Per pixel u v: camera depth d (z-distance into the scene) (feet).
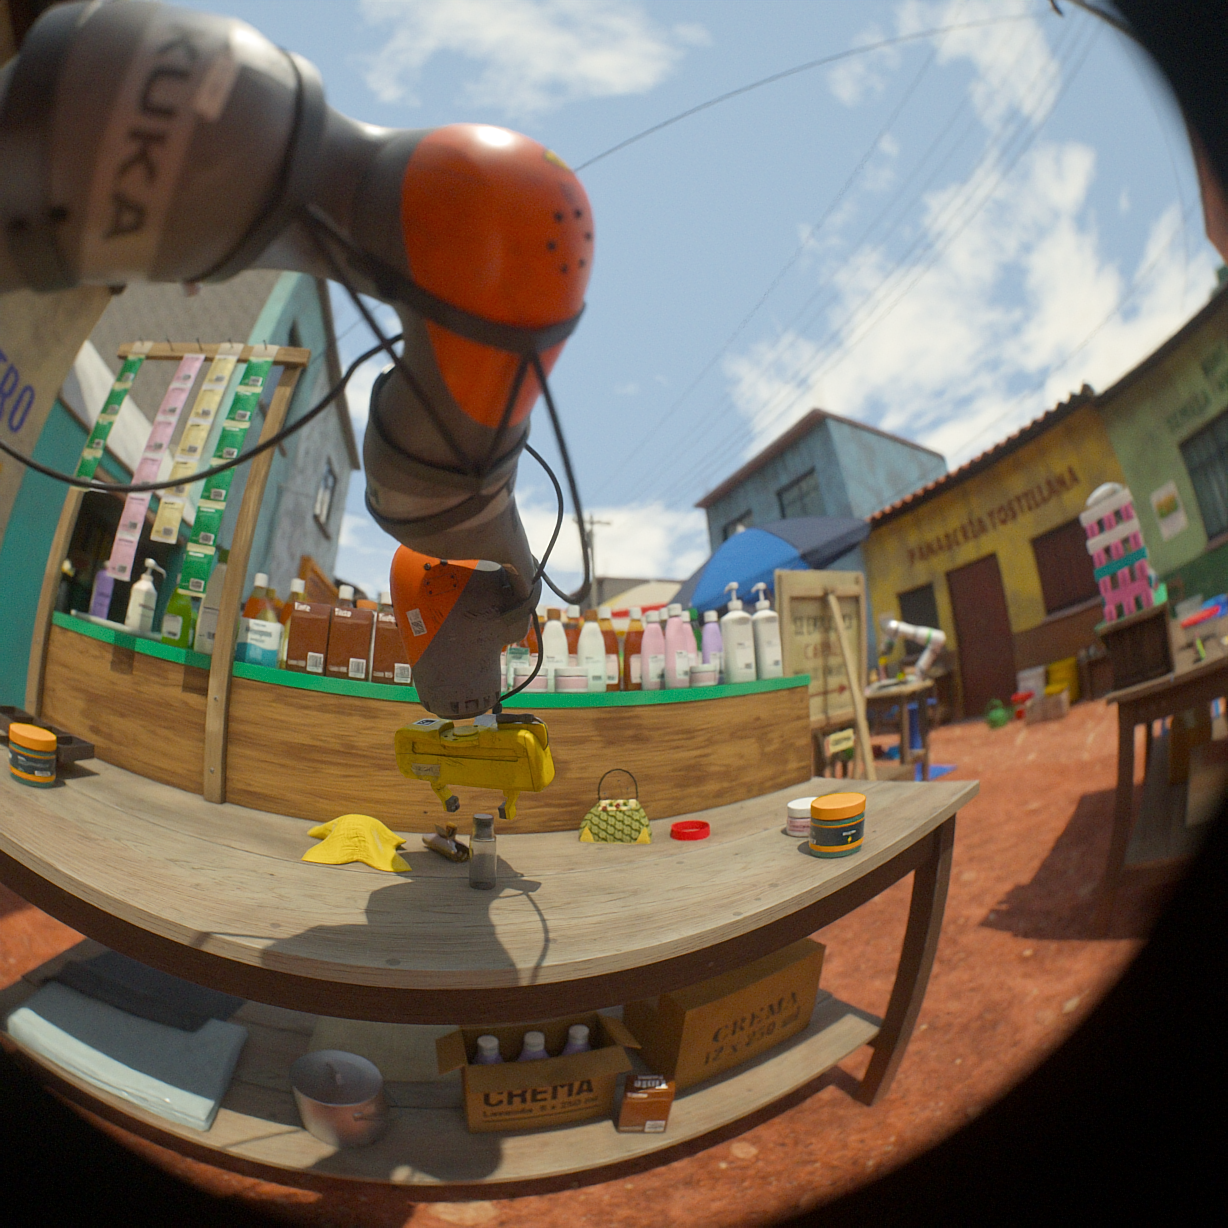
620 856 1.737
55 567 1.903
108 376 7.209
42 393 3.947
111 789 1.314
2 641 3.134
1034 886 1.468
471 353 0.792
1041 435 9.627
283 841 1.520
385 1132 0.564
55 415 4.329
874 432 23.818
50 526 4.405
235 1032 0.958
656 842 1.892
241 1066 0.729
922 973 0.876
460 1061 0.958
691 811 2.362
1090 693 5.672
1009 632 10.441
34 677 1.577
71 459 4.857
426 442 0.973
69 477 0.622
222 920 0.738
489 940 0.972
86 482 0.652
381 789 2.086
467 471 1.006
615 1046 1.069
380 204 0.687
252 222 0.495
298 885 1.134
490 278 0.690
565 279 0.744
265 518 14.755
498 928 1.056
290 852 1.418
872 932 2.487
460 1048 1.053
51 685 1.659
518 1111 0.782
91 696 1.754
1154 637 1.000
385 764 2.152
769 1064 0.918
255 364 2.708
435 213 0.650
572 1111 0.802
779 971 1.347
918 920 1.120
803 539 7.653
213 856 1.135
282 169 0.465
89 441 2.176
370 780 2.093
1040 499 9.658
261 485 2.540
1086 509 7.517
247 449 12.563
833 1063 0.721
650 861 1.635
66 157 0.215
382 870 1.447
